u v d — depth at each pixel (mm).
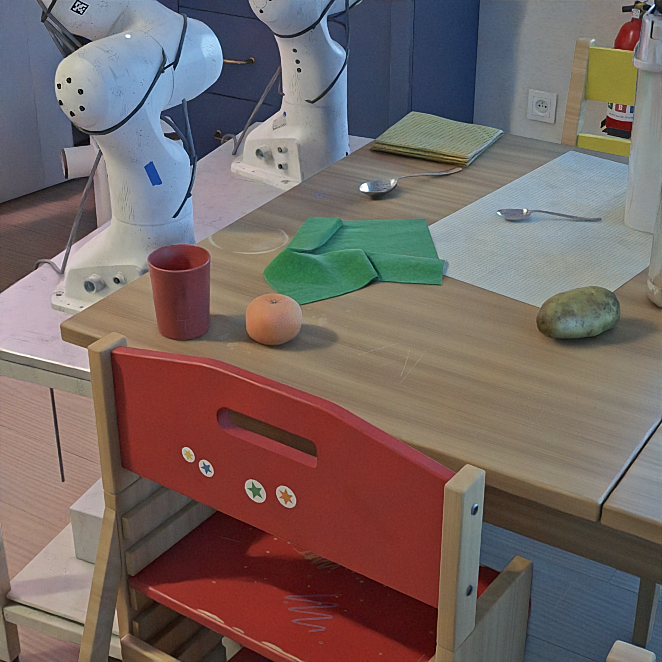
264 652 1296
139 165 1606
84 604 1884
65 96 1519
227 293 1472
